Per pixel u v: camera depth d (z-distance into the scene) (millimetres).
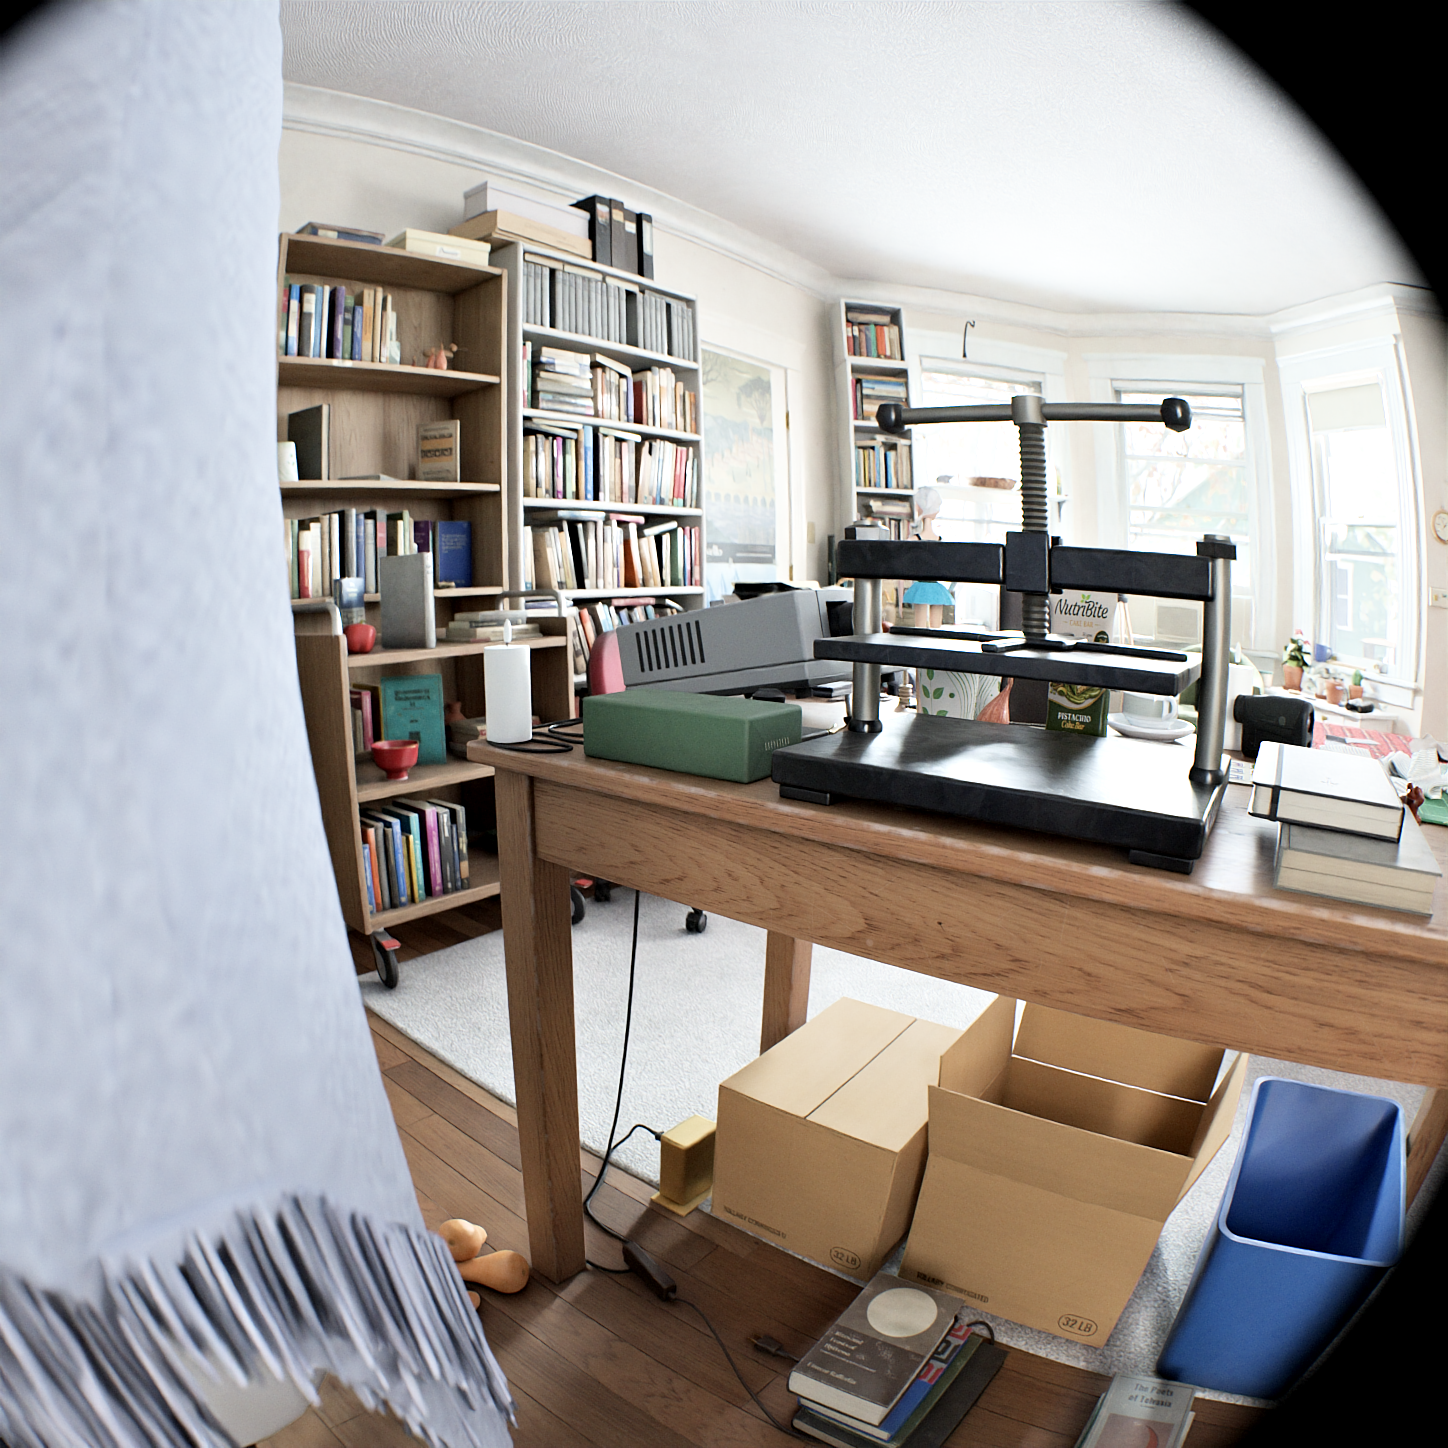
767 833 741
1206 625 540
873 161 2659
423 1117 1538
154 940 117
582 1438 797
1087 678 521
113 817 113
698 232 3459
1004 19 1486
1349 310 2530
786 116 2369
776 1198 1153
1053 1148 830
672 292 3014
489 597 2722
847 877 689
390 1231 159
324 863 189
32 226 88
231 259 144
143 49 95
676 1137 1278
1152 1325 808
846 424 4220
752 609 972
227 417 149
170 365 126
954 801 598
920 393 4366
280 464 2114
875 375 4322
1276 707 769
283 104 2011
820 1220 1100
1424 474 2334
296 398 2335
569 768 865
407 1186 203
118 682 115
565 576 2864
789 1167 1129
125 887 114
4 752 94
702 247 3535
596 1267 1132
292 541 2179
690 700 847
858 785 655
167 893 122
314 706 2026
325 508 2475
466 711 2896
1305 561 3427
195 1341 97
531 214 2523
